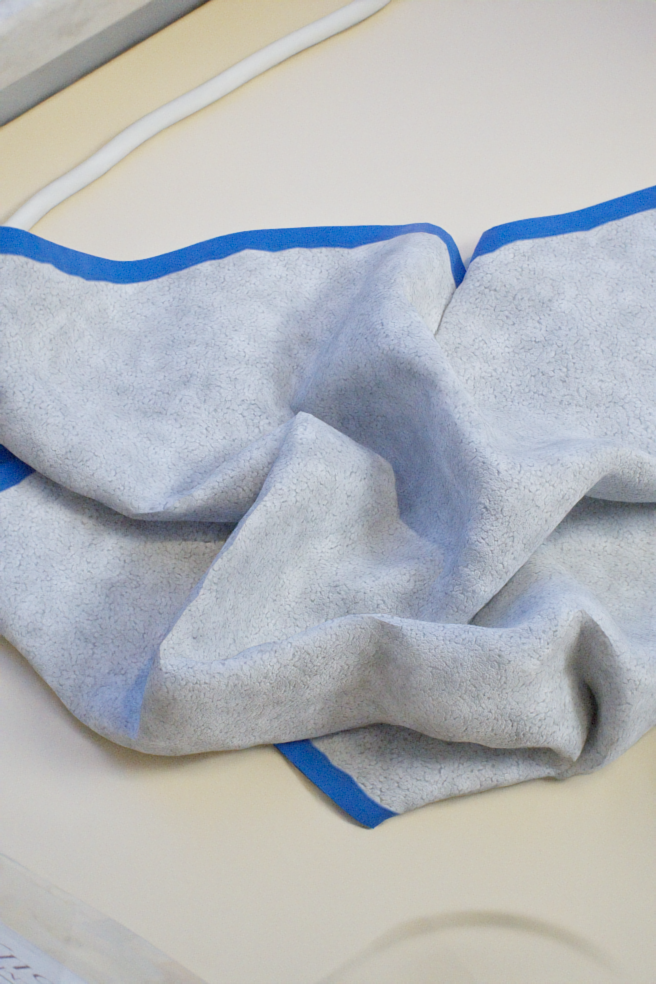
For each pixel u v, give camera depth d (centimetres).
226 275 65.6
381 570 59.8
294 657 56.6
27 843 59.0
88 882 58.6
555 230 65.5
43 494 62.1
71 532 61.6
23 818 59.3
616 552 61.7
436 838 59.0
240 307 64.8
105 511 62.0
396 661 56.8
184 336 64.3
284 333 64.7
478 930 57.9
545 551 61.6
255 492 60.2
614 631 57.0
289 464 58.8
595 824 59.1
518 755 58.7
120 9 67.4
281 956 57.7
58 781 59.7
